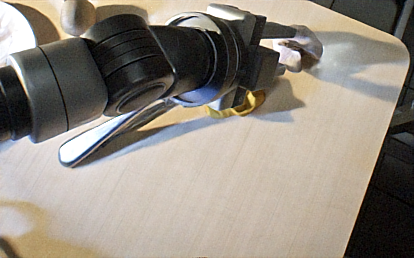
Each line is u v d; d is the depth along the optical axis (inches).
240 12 12.39
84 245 16.46
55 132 7.68
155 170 17.40
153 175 17.33
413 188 42.27
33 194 17.34
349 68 18.57
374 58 18.67
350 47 18.94
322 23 19.49
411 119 23.00
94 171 17.54
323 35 19.25
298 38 17.69
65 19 18.45
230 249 16.08
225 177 17.11
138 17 9.38
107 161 17.67
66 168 17.66
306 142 17.45
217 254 16.04
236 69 11.52
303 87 18.36
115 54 8.47
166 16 20.15
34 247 16.55
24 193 17.38
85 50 8.43
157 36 9.99
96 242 16.48
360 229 41.14
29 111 7.29
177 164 17.44
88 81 7.90
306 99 18.15
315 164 17.09
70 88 7.60
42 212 17.04
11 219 17.01
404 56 18.62
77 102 7.69
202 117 18.14
